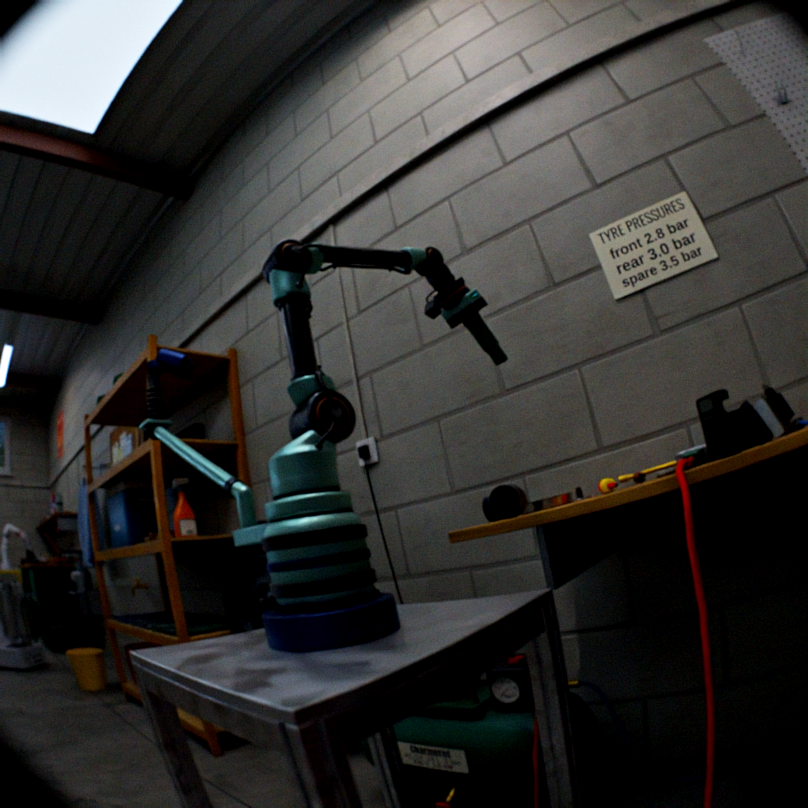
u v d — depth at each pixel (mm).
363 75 1894
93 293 3834
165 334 2813
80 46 1566
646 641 1003
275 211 2155
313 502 586
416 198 1610
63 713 1647
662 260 1079
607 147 1184
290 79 2310
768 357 901
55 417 5275
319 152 2003
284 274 711
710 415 616
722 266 982
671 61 1040
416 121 1651
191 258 2702
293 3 1826
